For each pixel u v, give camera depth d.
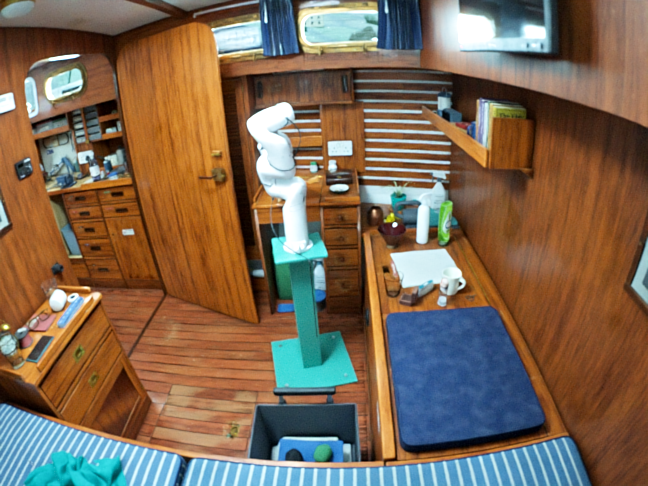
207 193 1.930
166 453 0.856
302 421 1.323
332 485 0.779
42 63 1.797
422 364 1.125
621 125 0.638
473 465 0.782
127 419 1.426
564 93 0.479
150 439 1.467
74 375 1.114
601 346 0.742
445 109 1.848
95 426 1.176
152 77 1.735
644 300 0.574
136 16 1.495
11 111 1.054
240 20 1.603
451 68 1.089
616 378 0.656
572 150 0.880
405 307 1.479
